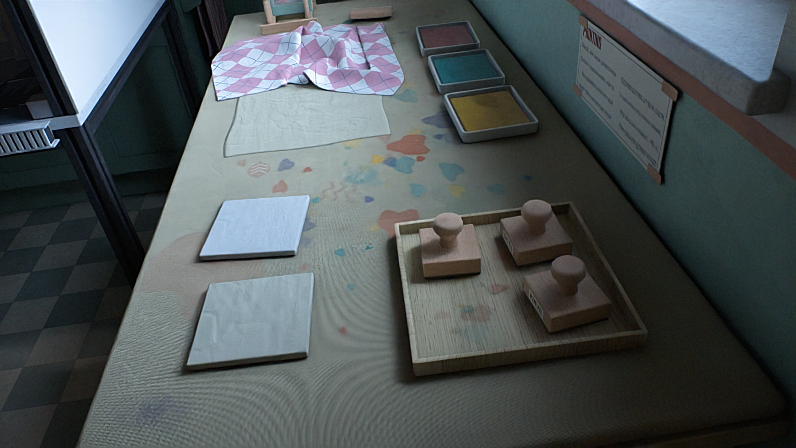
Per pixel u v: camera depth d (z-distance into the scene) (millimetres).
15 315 2015
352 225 756
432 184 817
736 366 527
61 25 1087
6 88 1256
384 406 528
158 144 2410
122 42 1392
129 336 630
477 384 538
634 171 738
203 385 566
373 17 1423
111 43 1321
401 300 636
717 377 519
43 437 1595
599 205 742
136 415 545
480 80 1041
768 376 529
